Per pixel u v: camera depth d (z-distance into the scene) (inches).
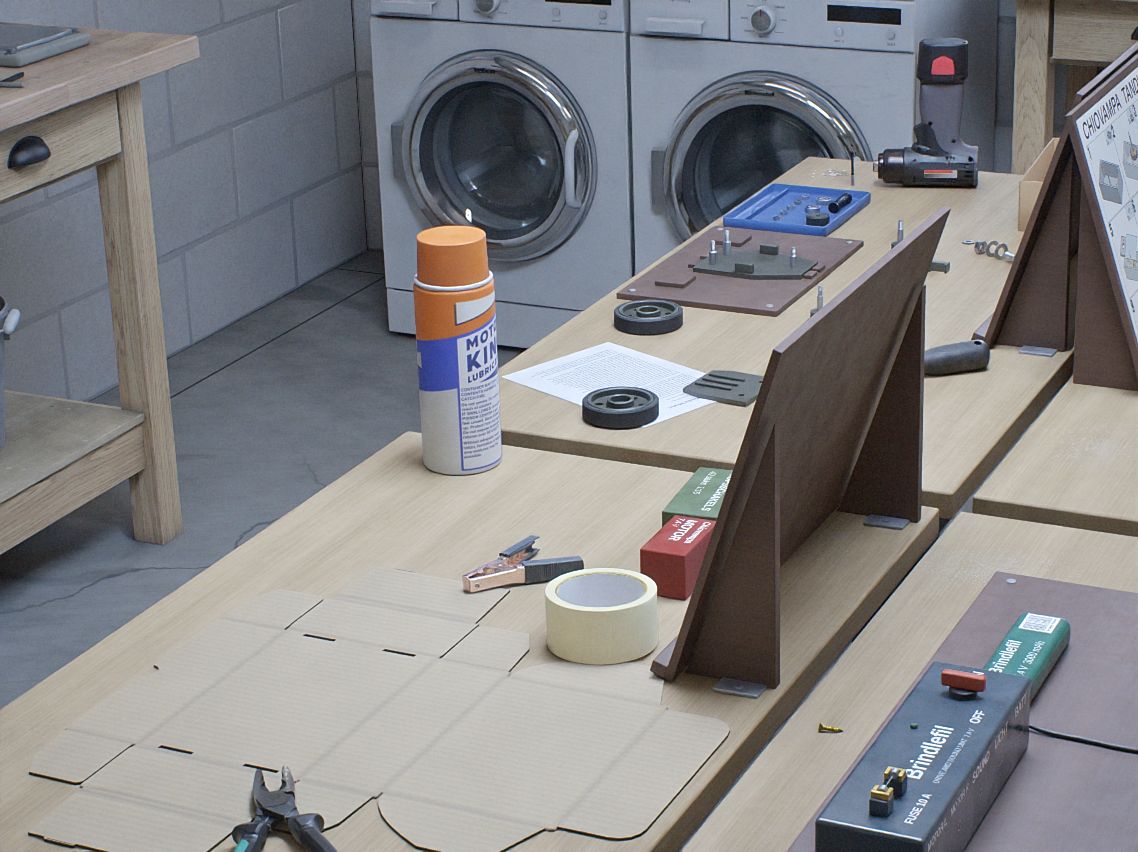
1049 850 69.35
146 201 165.70
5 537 157.65
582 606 81.88
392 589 88.44
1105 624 82.99
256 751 77.19
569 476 98.46
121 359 168.83
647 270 124.47
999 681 73.95
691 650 81.47
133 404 169.72
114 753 77.38
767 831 71.77
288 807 72.62
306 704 80.12
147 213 165.98
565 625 82.14
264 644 84.50
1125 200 106.11
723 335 114.42
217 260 216.37
